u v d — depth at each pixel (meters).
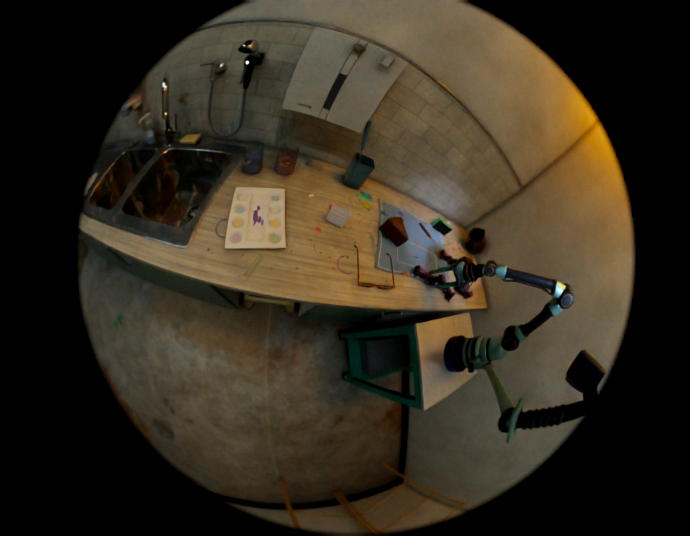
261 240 0.409
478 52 0.159
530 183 0.628
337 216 0.539
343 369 1.165
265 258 0.407
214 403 0.595
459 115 0.437
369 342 1.038
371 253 0.578
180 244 0.291
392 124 0.526
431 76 0.317
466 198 0.853
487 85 0.276
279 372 0.953
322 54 0.222
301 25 0.141
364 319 1.236
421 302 0.590
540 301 0.531
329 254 0.502
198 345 0.741
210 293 0.570
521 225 0.708
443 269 0.585
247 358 0.893
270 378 0.902
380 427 1.006
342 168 0.724
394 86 0.381
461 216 1.003
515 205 0.748
